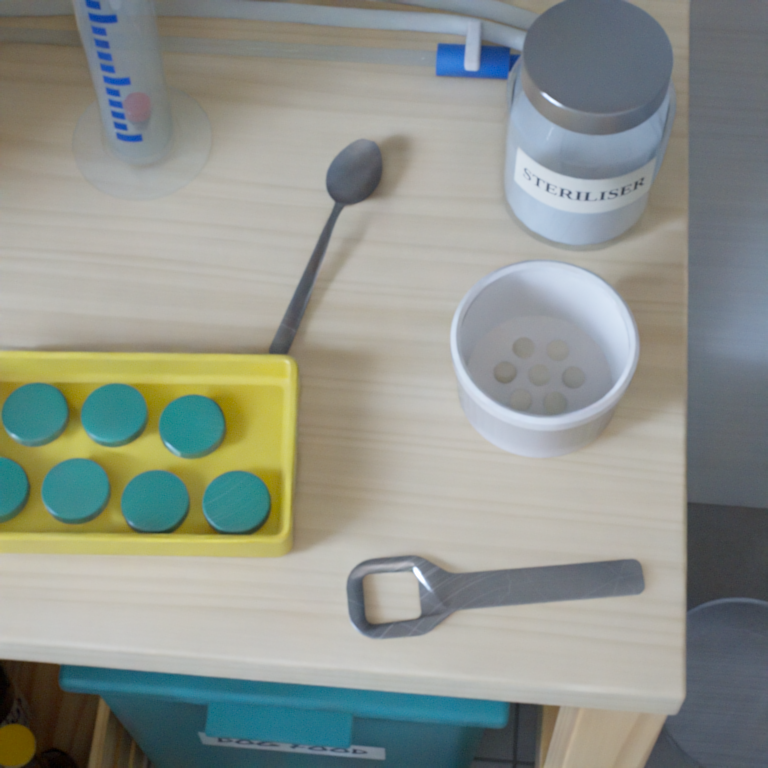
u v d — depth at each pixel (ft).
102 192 3.037
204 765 4.594
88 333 2.904
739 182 4.016
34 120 3.113
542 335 2.869
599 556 2.708
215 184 3.044
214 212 3.016
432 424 2.819
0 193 3.038
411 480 2.772
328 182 3.019
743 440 5.142
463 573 2.685
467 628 2.653
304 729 3.880
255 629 2.655
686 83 3.142
